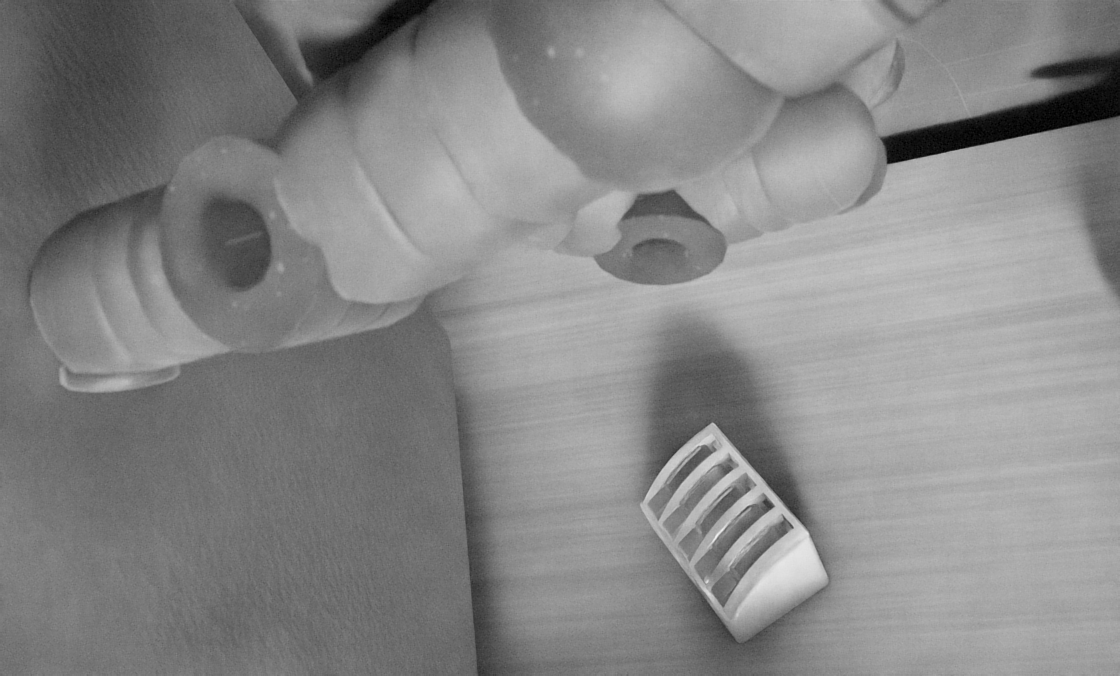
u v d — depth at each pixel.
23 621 0.121
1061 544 0.235
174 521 0.152
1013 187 0.292
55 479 0.133
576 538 0.275
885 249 0.294
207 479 0.164
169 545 0.150
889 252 0.293
